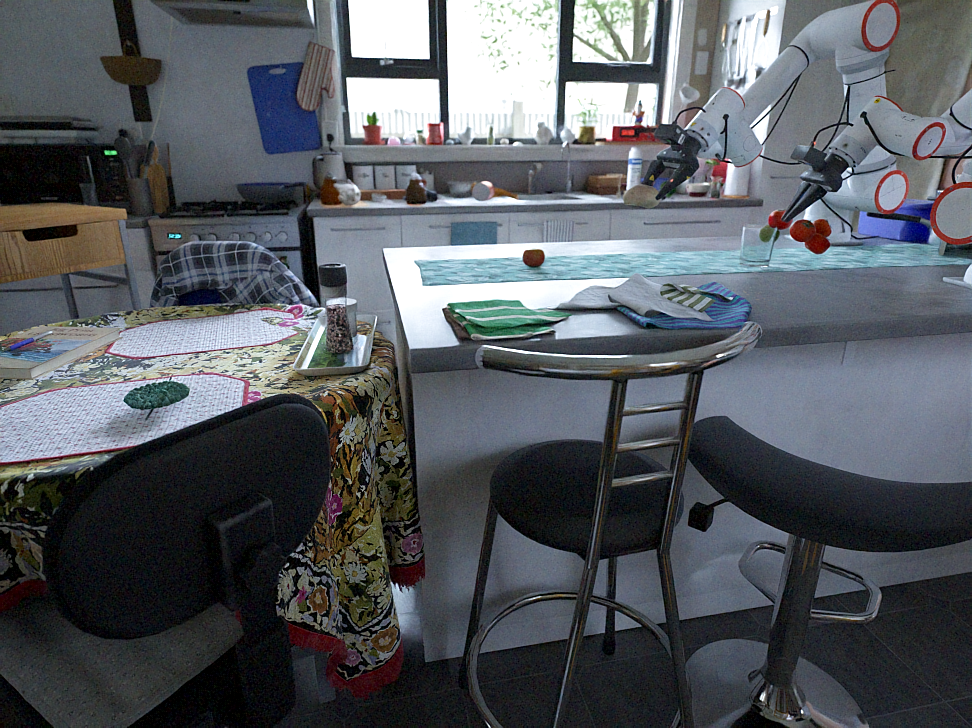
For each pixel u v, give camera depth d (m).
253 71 2.921
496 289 1.259
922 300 1.165
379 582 1.207
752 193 3.105
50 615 0.958
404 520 1.296
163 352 1.346
